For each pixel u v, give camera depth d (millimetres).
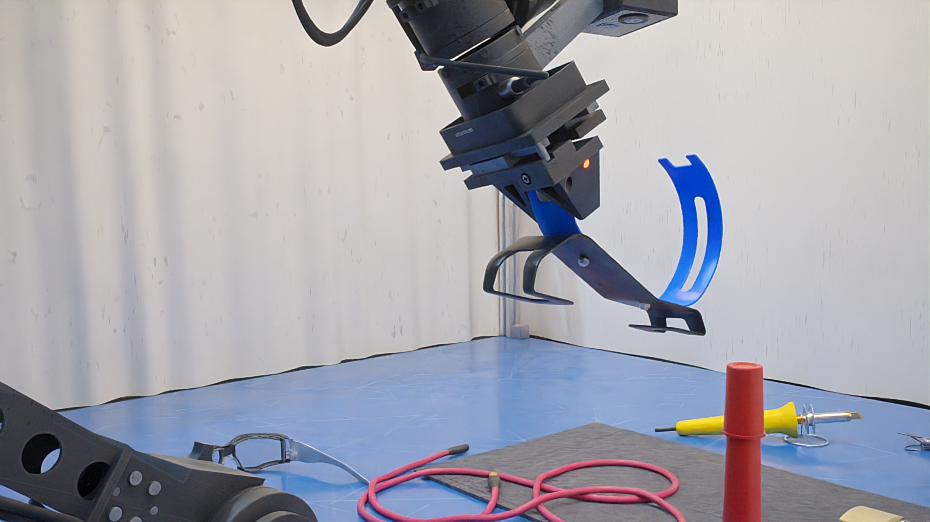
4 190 1275
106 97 1361
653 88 1612
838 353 1371
